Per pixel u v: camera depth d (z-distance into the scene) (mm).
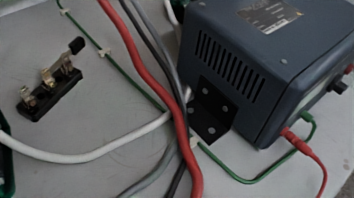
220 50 284
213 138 321
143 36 352
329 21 305
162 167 285
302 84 235
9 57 372
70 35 413
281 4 314
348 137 346
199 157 307
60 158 274
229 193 283
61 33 414
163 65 342
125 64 386
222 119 329
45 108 316
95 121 322
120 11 465
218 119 336
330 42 278
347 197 1160
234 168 302
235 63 276
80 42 344
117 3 480
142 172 288
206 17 283
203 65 316
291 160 316
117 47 407
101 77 366
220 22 278
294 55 257
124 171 287
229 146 319
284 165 311
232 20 282
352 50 290
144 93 349
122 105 341
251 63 260
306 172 308
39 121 313
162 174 289
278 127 275
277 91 251
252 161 310
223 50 281
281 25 286
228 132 332
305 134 342
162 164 286
